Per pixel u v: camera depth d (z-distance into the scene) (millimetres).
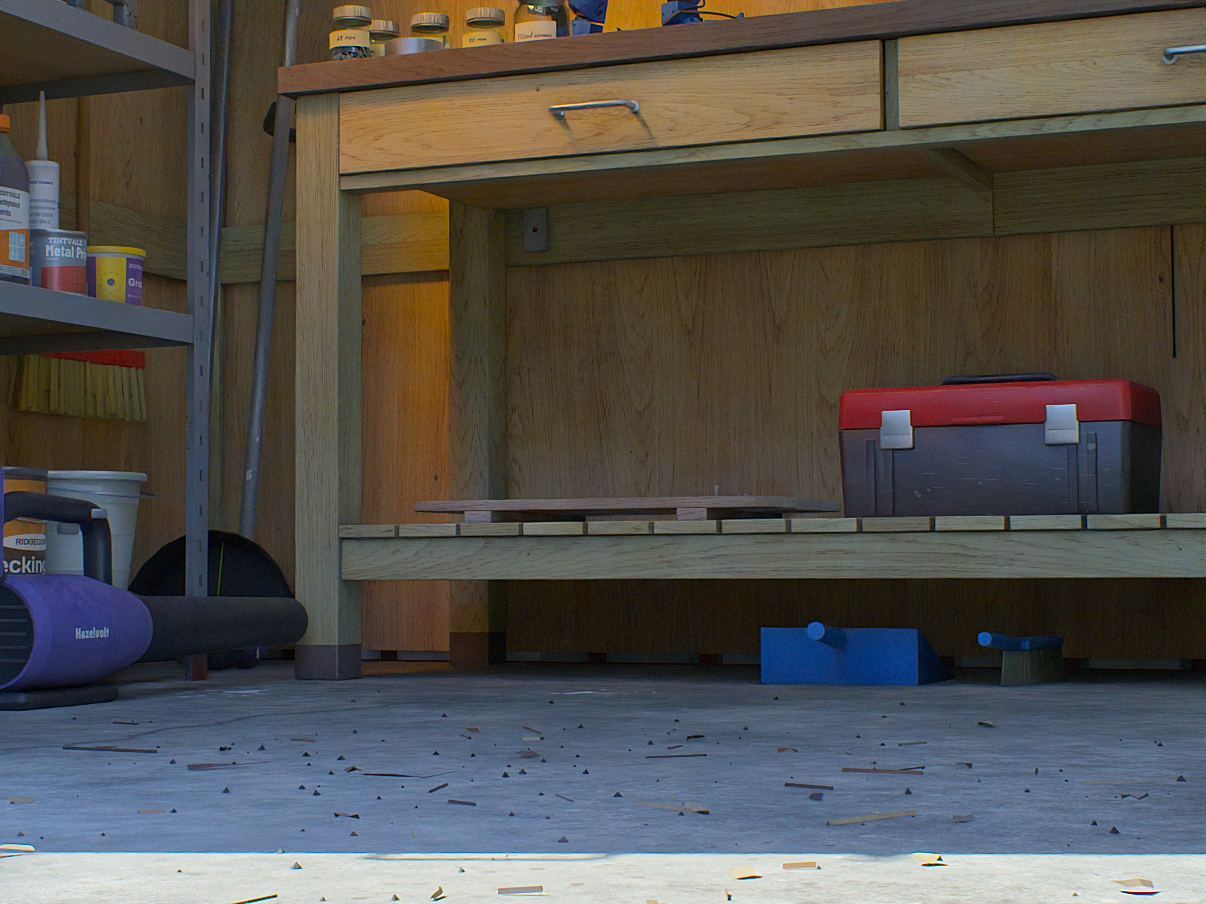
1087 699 2654
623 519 3672
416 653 3821
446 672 3430
